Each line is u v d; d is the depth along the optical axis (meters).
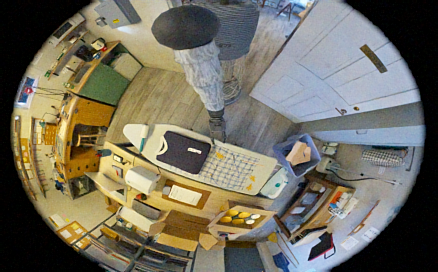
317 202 1.418
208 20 0.102
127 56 1.211
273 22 1.808
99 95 1.184
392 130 0.274
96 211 1.012
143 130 0.719
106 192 0.744
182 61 0.191
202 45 0.170
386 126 0.328
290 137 1.624
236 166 0.762
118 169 0.729
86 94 0.944
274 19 1.821
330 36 0.246
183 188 0.751
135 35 0.754
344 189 0.843
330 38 0.260
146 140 0.769
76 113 0.880
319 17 0.156
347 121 0.816
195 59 0.185
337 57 0.355
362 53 0.182
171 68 1.627
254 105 1.689
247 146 1.664
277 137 1.670
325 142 1.636
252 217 0.651
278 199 1.625
